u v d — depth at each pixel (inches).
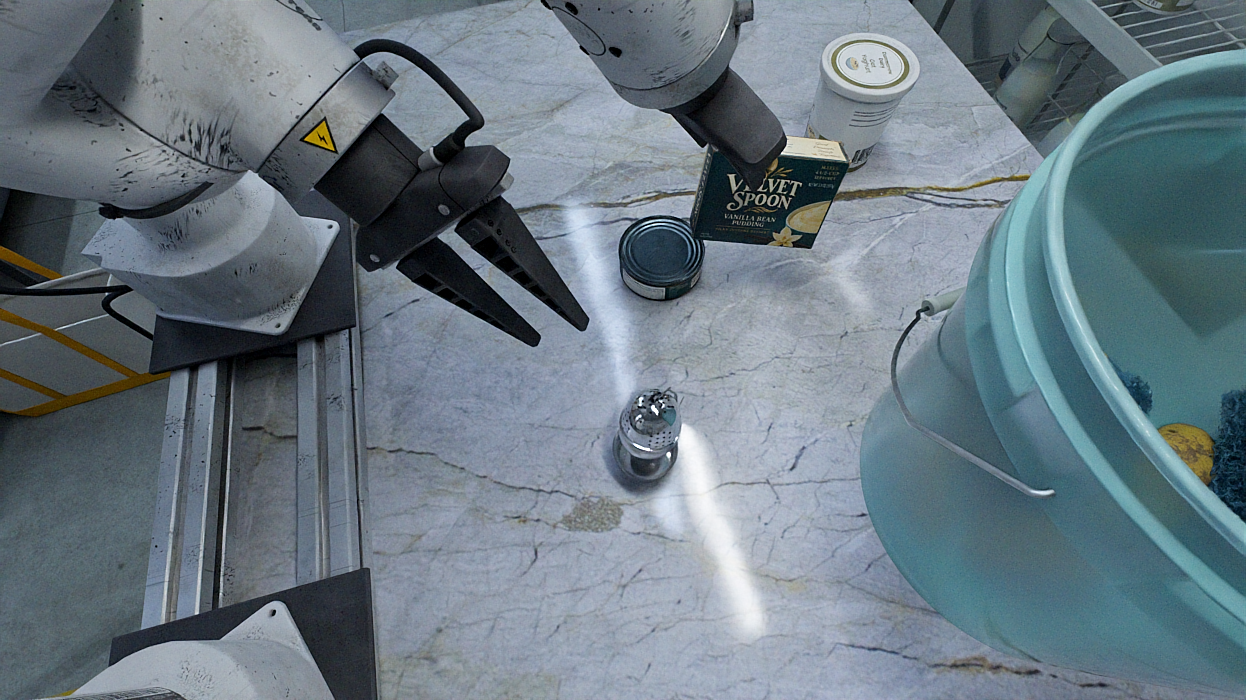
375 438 19.37
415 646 16.39
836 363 20.16
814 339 20.63
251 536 17.97
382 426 19.57
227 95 9.03
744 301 21.47
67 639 45.46
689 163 24.85
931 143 24.97
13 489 51.36
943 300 16.52
